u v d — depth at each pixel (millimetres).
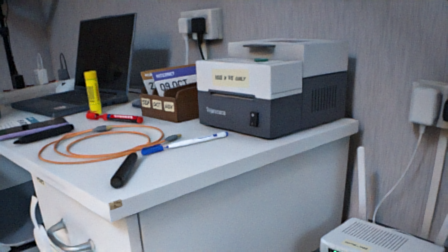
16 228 1167
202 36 1020
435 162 713
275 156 659
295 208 766
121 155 660
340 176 828
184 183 561
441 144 692
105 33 1126
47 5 1704
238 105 700
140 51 1308
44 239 911
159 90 865
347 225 759
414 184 773
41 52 1827
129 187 541
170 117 843
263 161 645
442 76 653
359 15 725
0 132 855
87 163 646
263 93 647
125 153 664
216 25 990
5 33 1486
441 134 685
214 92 749
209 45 1063
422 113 648
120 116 870
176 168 593
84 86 1244
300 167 731
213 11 969
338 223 890
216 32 998
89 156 667
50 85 1378
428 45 650
